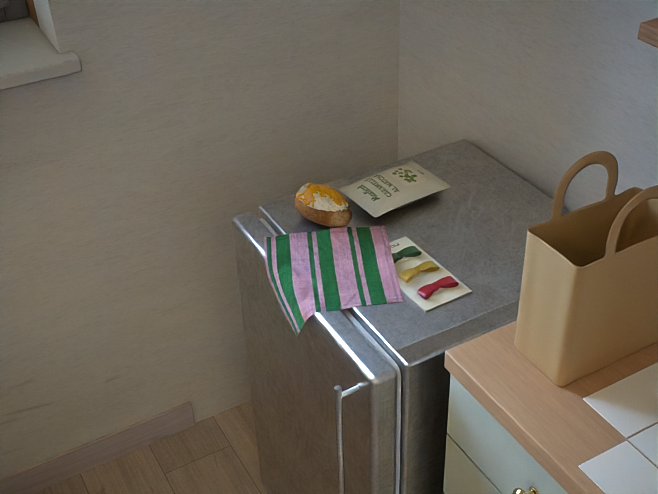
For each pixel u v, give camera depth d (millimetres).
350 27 2094
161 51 1891
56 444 2291
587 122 1685
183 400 2434
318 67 2106
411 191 1785
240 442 2436
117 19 1809
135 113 1933
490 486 1418
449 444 1501
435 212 1785
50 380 2179
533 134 1838
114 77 1868
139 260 2131
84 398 2260
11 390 2138
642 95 1543
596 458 1204
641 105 1552
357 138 2273
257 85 2048
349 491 1679
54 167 1903
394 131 2322
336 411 1473
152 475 2355
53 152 1885
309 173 2253
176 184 2075
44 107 1826
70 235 2005
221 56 1966
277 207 1819
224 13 1918
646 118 1551
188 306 2276
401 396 1491
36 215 1939
